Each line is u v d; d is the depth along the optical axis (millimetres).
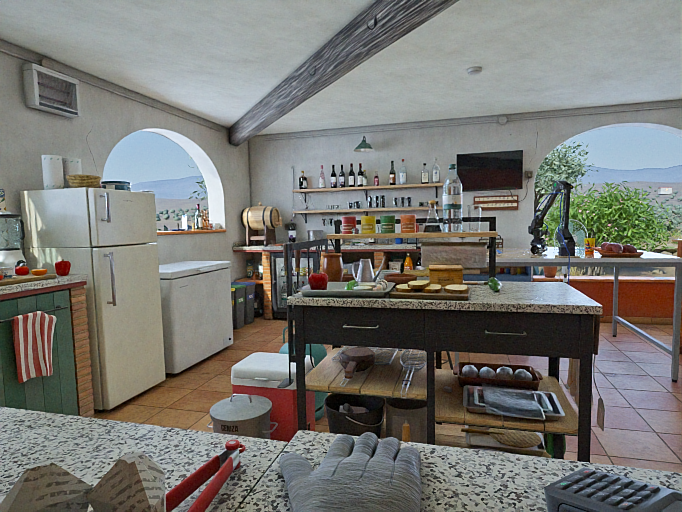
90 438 576
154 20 2536
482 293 1748
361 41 2510
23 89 2880
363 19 2476
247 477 478
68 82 3109
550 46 3057
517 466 487
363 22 2478
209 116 4794
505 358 3734
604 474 395
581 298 1591
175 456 526
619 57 3300
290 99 3557
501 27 2735
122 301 2870
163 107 4227
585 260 3186
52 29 2620
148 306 3107
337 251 2283
